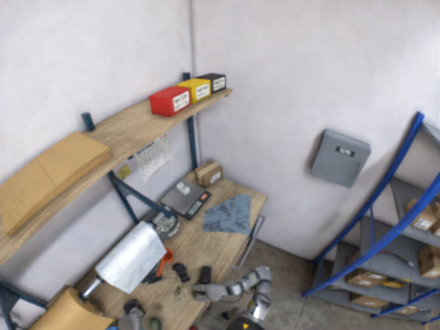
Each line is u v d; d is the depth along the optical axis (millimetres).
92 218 836
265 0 689
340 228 1235
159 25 789
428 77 413
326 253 1424
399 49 457
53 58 438
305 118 972
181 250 1026
